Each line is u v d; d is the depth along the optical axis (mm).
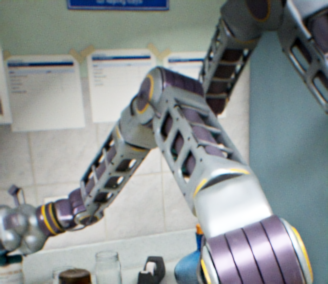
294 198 1905
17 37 1714
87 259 1982
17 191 1577
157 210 2055
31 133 1808
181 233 2094
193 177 953
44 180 1867
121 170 1365
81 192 1467
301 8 1021
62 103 1816
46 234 1519
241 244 799
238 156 1008
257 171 2090
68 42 1772
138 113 1164
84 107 1847
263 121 1998
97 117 1871
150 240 2054
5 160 1803
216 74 1359
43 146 1834
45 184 1874
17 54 1727
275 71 1883
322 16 1043
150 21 1849
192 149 970
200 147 955
